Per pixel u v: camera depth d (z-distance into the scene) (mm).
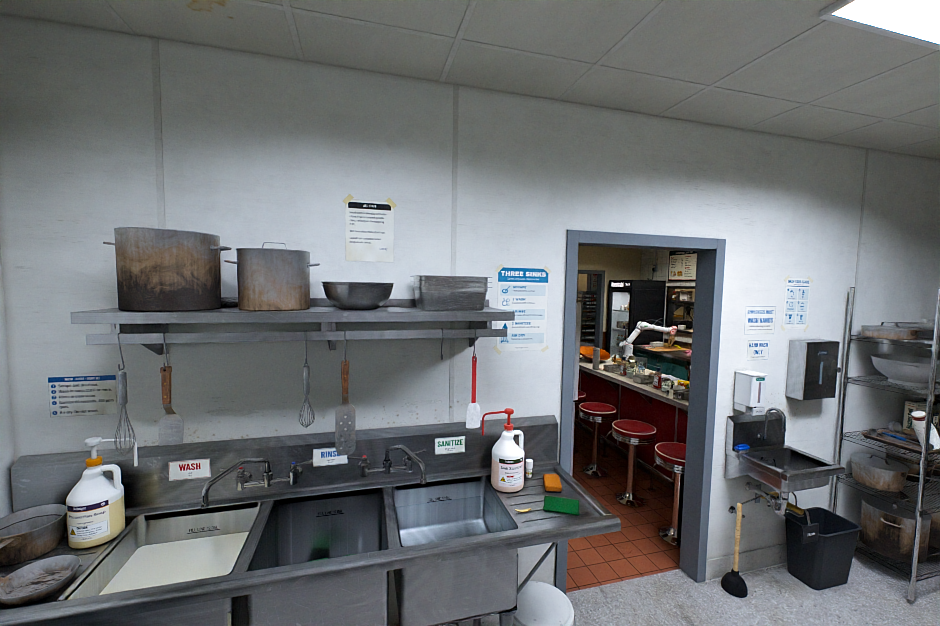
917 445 2526
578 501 1764
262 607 1305
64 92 1508
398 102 1832
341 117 1772
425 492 1897
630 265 7265
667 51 1599
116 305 1600
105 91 1541
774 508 2407
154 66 1575
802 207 2533
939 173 2856
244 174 1687
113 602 1157
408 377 1937
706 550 2508
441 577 1465
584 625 2180
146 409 1653
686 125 2257
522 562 2178
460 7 1367
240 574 1271
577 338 3556
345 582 1372
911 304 2877
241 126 1671
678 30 1468
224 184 1670
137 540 1577
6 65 1458
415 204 1886
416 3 1351
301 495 1750
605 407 3947
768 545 2667
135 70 1561
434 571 1456
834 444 2767
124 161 1573
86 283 1568
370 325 1871
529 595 1894
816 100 1984
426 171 1889
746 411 2417
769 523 2655
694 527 2524
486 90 1938
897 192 2755
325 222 1786
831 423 2744
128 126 1568
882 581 2551
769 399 2575
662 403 3744
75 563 1301
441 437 1950
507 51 1616
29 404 1548
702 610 2296
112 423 1625
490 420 2059
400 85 1829
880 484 2555
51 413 1566
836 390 2734
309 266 1609
